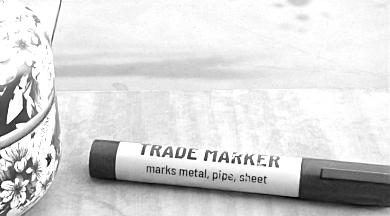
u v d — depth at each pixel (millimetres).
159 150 373
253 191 369
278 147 401
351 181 355
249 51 2284
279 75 2187
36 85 325
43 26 341
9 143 324
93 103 432
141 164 370
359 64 2229
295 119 420
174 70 2208
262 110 426
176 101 433
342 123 417
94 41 2329
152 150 372
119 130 413
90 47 2303
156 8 2482
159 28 2387
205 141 405
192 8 2482
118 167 372
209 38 2341
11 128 320
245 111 425
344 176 356
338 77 2178
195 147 401
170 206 368
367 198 359
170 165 369
